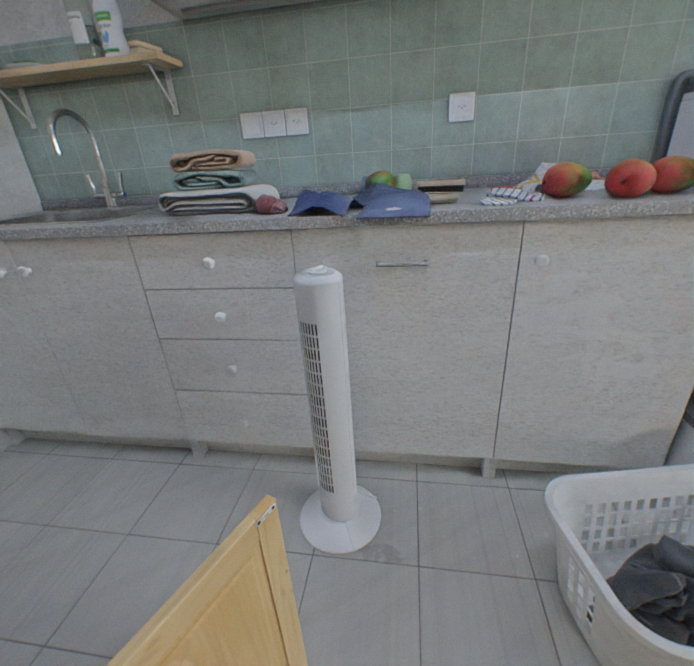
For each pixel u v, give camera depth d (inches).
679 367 39.88
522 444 47.08
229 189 44.99
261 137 57.90
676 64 47.05
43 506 51.49
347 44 51.41
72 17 50.97
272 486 52.16
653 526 38.80
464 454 49.14
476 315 40.91
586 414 43.93
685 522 43.44
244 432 53.52
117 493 52.75
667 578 30.98
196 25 53.19
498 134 53.13
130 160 62.75
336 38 51.32
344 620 36.42
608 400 42.75
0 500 52.96
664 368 40.18
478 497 48.35
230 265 42.91
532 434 46.23
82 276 46.62
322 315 33.39
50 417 58.51
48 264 46.65
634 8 45.48
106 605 39.08
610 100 49.58
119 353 50.92
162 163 62.14
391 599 37.87
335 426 38.59
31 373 55.10
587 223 35.43
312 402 38.56
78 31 51.61
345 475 41.68
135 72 56.23
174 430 55.51
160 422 55.26
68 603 39.51
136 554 44.11
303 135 57.07
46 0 55.06
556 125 51.64
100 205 66.65
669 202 32.89
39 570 43.05
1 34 57.94
